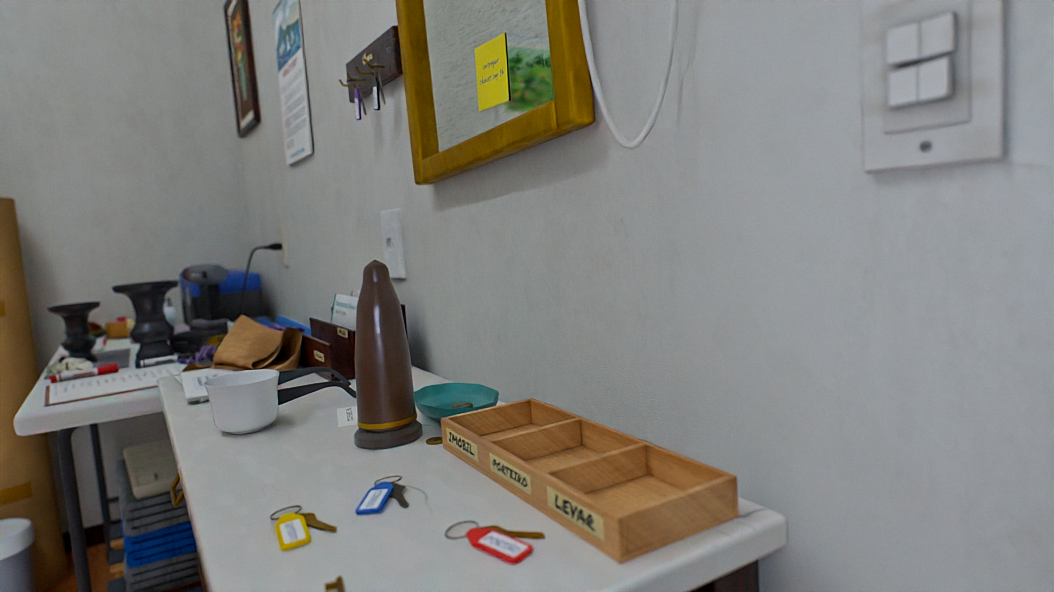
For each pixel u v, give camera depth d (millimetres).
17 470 1983
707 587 485
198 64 2437
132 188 2349
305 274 1804
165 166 2398
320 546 485
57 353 1913
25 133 2186
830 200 454
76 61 2247
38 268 2221
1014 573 382
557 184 731
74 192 2262
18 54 2166
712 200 544
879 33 407
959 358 395
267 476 636
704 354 570
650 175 603
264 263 2315
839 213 450
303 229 1767
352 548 479
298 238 1828
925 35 378
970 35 365
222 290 2088
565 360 756
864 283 440
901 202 414
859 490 460
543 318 786
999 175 367
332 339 1127
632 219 631
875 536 453
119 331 2109
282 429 788
